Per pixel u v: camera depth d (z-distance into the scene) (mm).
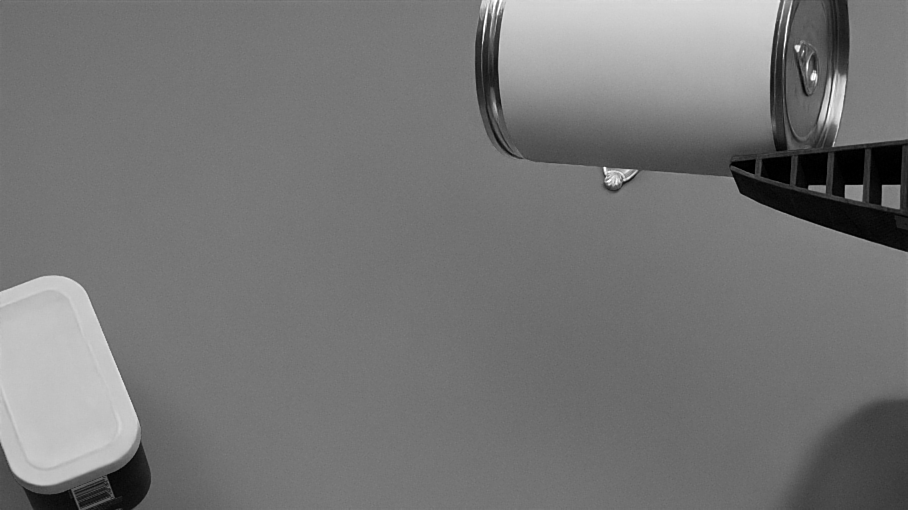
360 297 934
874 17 1007
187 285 939
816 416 898
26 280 943
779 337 918
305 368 916
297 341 923
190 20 1016
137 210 961
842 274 934
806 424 896
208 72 1000
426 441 896
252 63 1002
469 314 928
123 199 964
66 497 850
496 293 933
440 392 908
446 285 936
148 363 919
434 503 881
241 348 922
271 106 989
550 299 931
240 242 950
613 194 959
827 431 894
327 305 932
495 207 957
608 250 944
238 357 920
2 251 951
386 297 934
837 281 932
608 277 936
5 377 861
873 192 687
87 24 1017
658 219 951
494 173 966
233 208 960
